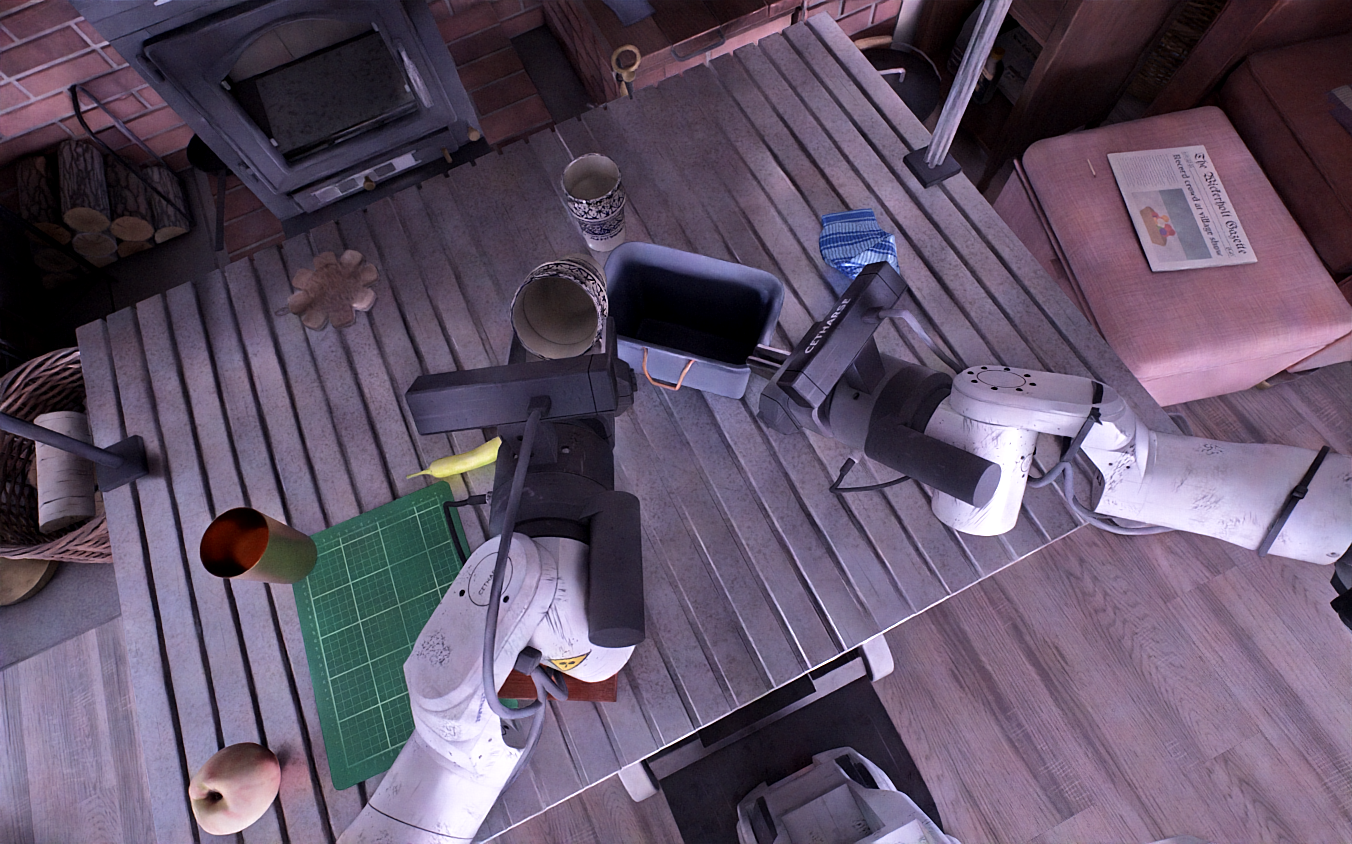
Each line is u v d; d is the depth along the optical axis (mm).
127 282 1965
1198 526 438
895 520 787
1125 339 1260
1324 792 1316
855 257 874
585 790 1408
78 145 1879
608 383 388
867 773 802
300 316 956
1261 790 1324
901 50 1871
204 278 984
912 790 1218
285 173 1548
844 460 816
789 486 811
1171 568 1482
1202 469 427
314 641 782
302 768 735
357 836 369
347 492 848
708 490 817
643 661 750
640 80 1614
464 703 360
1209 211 1324
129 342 953
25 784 1492
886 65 1685
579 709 737
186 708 767
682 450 836
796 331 883
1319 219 1331
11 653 1595
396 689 756
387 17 1358
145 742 757
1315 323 1234
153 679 782
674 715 728
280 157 1511
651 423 851
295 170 1547
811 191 961
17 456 1489
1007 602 1482
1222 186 1345
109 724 1526
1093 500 486
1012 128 1633
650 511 811
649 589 778
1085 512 477
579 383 388
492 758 381
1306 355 1343
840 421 568
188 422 901
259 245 1794
